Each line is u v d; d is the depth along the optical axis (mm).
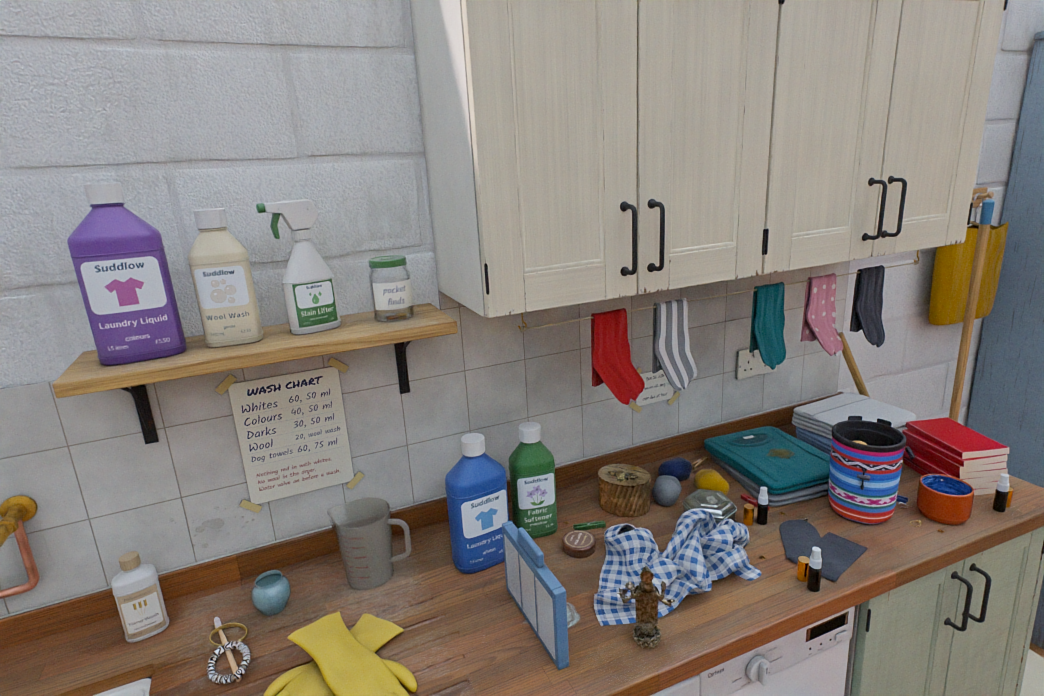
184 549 1253
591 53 1026
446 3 992
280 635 1141
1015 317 2058
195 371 1007
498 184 1010
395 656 1080
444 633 1119
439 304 1350
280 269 1210
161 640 1150
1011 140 1990
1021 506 1410
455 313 1364
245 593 1261
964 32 1355
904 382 2081
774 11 1143
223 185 1135
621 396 1283
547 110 1019
